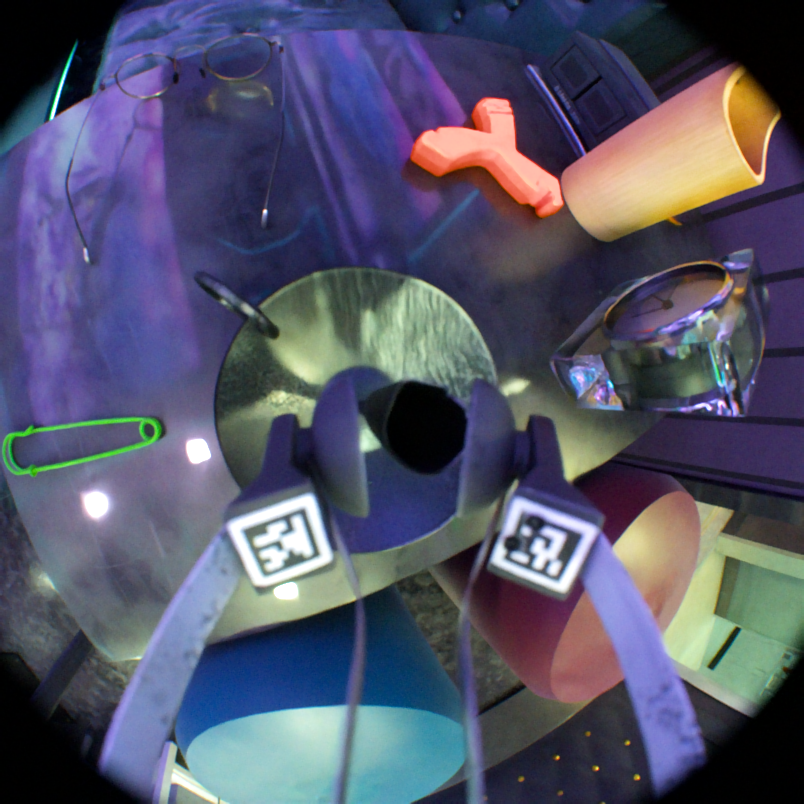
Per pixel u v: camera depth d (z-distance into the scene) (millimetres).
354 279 169
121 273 152
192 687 150
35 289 131
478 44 218
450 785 645
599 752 558
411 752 145
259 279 177
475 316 214
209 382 171
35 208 123
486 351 185
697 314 127
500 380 220
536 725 794
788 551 931
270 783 118
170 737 627
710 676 1586
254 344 158
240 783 112
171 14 260
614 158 176
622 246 259
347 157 188
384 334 189
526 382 226
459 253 211
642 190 172
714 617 1686
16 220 117
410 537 176
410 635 237
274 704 134
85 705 527
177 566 164
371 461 194
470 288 213
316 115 181
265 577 62
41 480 135
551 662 183
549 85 235
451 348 191
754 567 1311
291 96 175
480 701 959
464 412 91
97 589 145
